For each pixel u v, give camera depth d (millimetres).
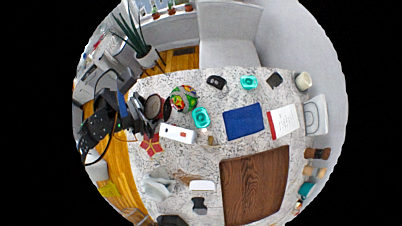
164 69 1409
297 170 296
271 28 531
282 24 400
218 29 644
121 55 857
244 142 331
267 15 497
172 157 320
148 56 912
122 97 185
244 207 269
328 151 161
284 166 298
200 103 358
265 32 626
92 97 1156
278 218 221
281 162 307
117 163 1100
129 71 170
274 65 647
